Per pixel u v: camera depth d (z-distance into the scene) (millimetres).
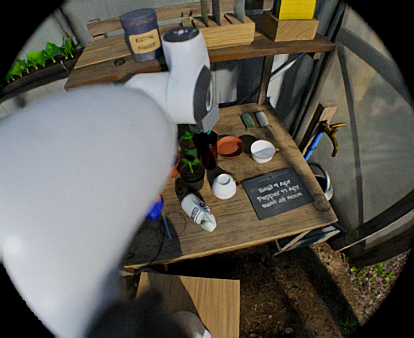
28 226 60
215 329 595
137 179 110
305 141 978
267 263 1240
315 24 448
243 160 793
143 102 142
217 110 518
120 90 136
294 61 975
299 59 968
